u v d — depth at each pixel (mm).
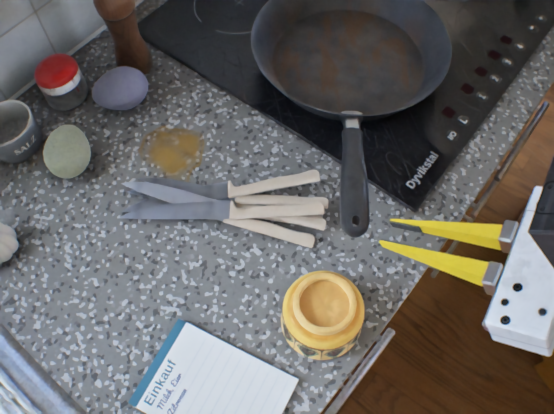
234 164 679
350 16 796
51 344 565
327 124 702
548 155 1787
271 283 602
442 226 465
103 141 696
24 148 661
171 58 768
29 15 676
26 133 649
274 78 721
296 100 657
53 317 580
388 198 655
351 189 563
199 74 752
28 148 668
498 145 695
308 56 755
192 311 586
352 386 643
